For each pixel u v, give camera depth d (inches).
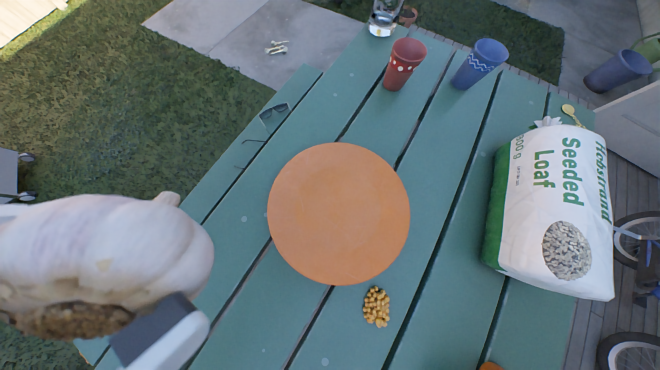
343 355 10.21
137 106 51.01
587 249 7.44
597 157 8.81
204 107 50.42
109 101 51.10
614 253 34.76
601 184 8.35
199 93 51.31
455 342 10.30
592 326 32.35
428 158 14.17
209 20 63.06
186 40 59.79
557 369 9.62
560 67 54.36
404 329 10.77
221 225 12.68
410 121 15.28
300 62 55.46
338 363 10.09
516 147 11.80
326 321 10.79
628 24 63.81
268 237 12.42
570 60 56.12
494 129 14.98
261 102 50.27
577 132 9.40
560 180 8.90
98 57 58.08
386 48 18.13
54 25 65.08
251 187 13.55
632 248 36.86
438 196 13.19
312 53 56.68
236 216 12.88
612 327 32.09
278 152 14.46
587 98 50.87
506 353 10.02
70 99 52.59
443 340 10.35
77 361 31.15
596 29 62.04
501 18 62.78
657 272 26.01
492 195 12.42
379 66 17.32
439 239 12.69
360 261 10.73
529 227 9.11
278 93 30.56
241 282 12.06
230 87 52.43
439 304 10.98
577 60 56.18
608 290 6.81
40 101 52.56
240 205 13.13
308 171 12.72
